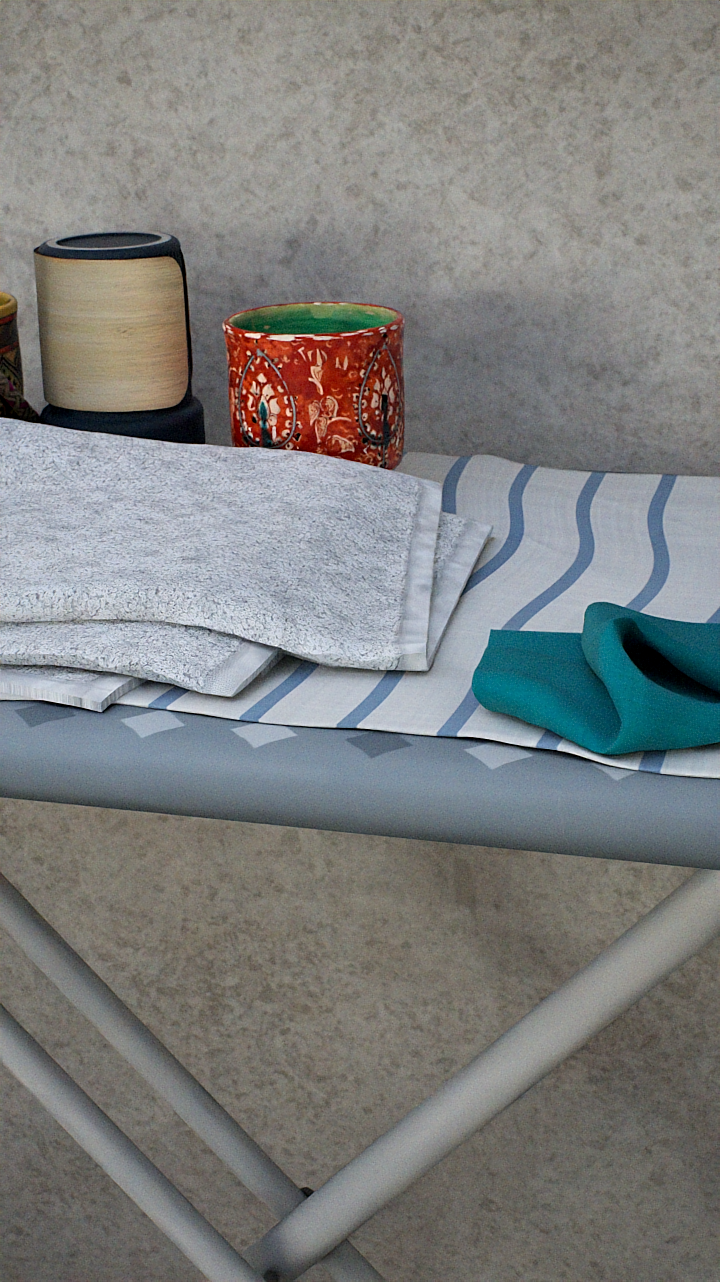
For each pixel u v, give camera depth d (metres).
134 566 0.697
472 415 1.015
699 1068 1.122
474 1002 1.147
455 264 0.988
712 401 0.978
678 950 0.796
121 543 0.725
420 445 1.028
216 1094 1.224
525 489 0.897
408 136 0.970
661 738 0.595
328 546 0.738
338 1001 1.173
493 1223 1.203
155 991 1.207
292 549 0.725
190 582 0.679
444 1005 1.154
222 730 0.634
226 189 1.006
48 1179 1.288
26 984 1.233
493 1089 0.845
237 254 1.017
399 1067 1.179
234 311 1.029
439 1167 1.198
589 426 1.000
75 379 0.865
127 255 0.846
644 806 0.583
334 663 0.671
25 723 0.644
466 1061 1.164
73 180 1.027
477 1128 0.860
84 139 1.017
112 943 1.203
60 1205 1.294
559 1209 1.185
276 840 1.143
